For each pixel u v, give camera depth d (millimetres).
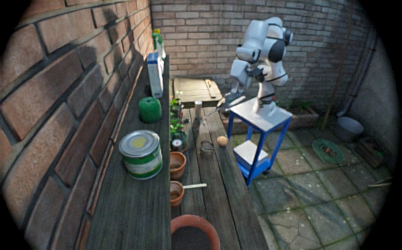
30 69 238
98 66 489
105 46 545
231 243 729
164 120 635
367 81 2281
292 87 2532
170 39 1974
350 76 2514
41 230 224
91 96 440
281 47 724
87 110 425
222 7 1821
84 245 335
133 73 901
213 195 915
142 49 1206
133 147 409
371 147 2177
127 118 645
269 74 1286
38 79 249
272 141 2442
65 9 325
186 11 1817
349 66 2407
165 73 987
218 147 1193
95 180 432
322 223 1525
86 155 404
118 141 547
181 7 1784
